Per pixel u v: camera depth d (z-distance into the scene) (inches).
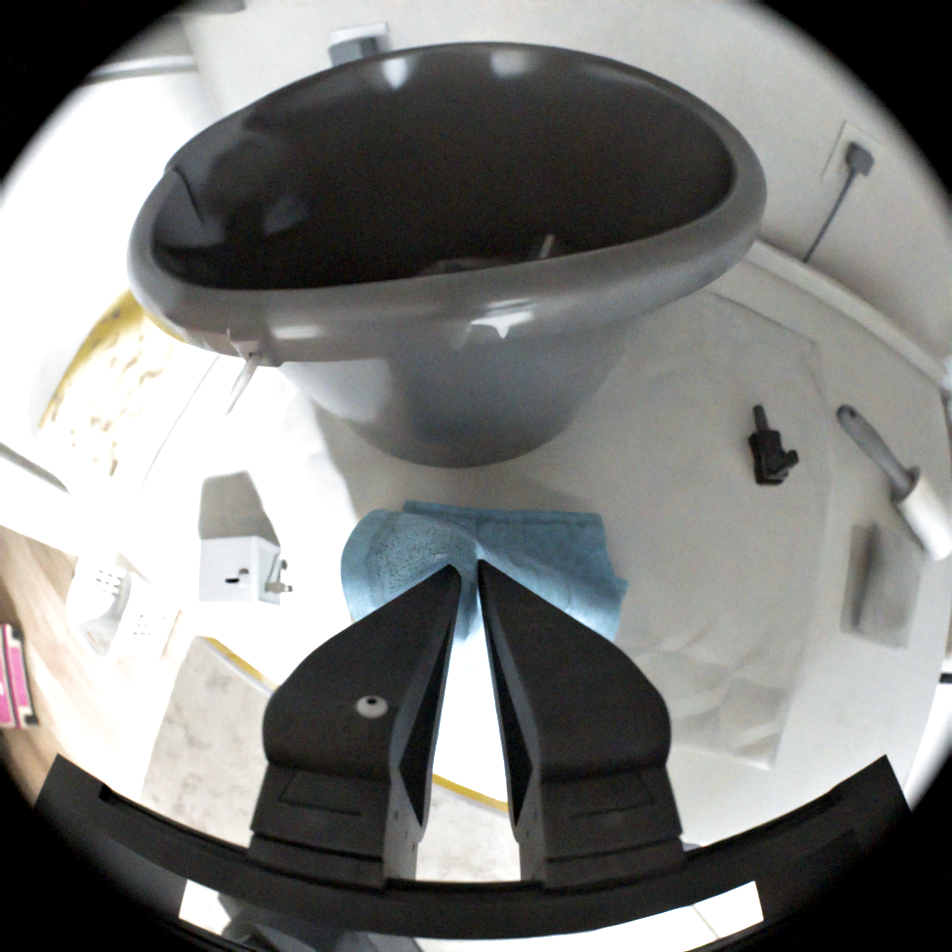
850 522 11.81
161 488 14.11
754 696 10.13
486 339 4.25
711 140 6.21
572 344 6.43
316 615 12.12
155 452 14.83
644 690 2.15
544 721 2.02
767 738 9.50
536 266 3.92
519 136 11.37
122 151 17.58
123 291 19.79
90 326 19.19
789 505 12.28
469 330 4.11
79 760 37.56
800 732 9.37
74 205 16.44
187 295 4.29
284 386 15.32
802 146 12.38
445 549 4.33
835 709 9.39
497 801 11.99
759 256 16.22
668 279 4.13
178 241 6.77
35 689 41.85
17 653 41.16
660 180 8.73
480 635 5.03
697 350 14.79
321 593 12.37
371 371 6.34
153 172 21.63
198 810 10.44
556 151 11.25
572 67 8.36
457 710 7.53
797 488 12.47
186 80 18.03
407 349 4.27
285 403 15.02
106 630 41.76
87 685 43.18
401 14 13.84
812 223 16.05
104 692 42.96
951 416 16.46
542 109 10.16
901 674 9.17
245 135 8.52
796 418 13.46
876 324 14.45
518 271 3.90
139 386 16.25
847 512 11.96
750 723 9.81
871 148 9.30
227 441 14.63
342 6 13.35
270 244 10.82
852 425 11.91
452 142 11.99
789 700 9.86
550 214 13.45
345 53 15.93
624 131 8.99
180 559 13.05
